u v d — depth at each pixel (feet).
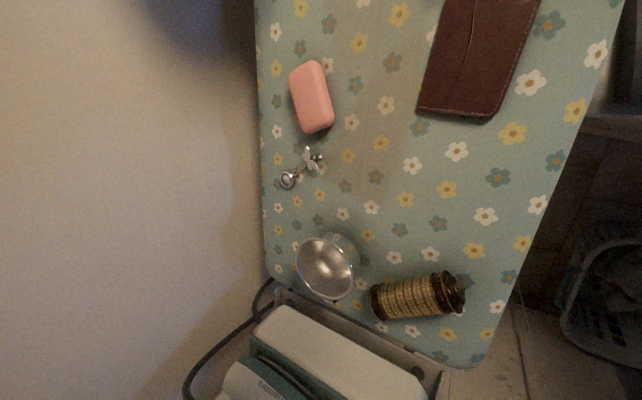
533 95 0.762
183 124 1.340
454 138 0.899
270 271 1.696
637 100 1.956
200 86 1.372
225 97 1.518
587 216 2.921
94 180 1.076
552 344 2.760
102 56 1.008
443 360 1.189
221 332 1.974
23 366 1.012
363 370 1.260
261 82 1.281
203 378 1.924
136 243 1.279
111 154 1.106
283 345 1.386
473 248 0.972
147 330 1.442
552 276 3.264
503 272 0.948
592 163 2.774
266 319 1.556
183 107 1.320
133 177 1.198
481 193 0.905
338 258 1.338
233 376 1.302
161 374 1.593
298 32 1.094
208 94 1.422
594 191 2.830
